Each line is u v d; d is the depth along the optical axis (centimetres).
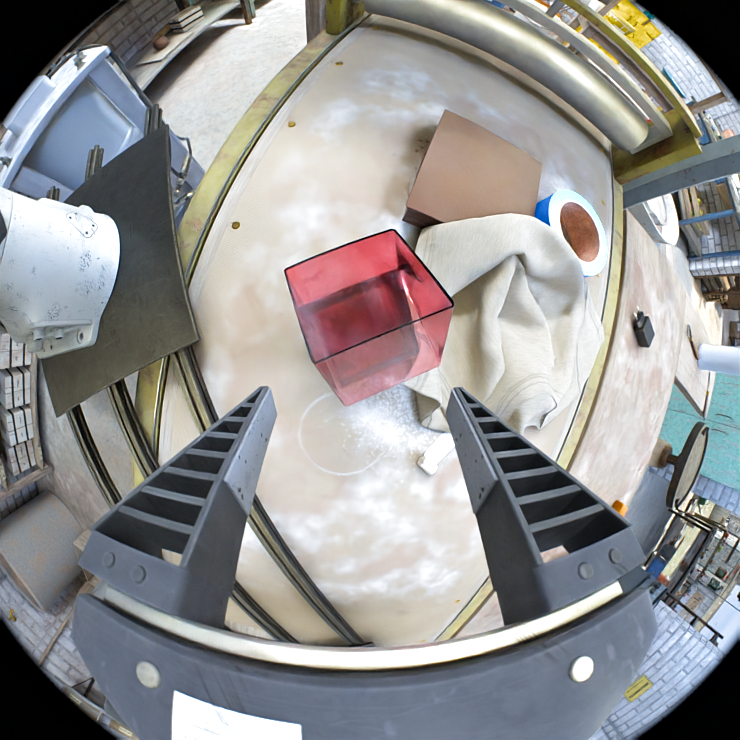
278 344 25.0
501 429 9.1
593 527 5.7
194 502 5.5
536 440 30.9
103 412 92.7
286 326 24.9
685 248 139.3
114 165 16.1
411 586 31.7
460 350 26.9
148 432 25.0
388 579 30.8
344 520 28.5
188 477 6.3
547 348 24.6
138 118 33.8
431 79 22.5
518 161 22.6
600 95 16.4
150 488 5.5
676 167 20.7
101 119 24.4
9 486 43.3
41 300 10.5
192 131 80.6
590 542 5.7
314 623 30.7
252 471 8.4
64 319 14.0
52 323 12.6
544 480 7.1
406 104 22.9
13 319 8.7
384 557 30.1
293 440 26.5
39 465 74.5
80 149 24.8
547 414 28.5
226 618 28.7
